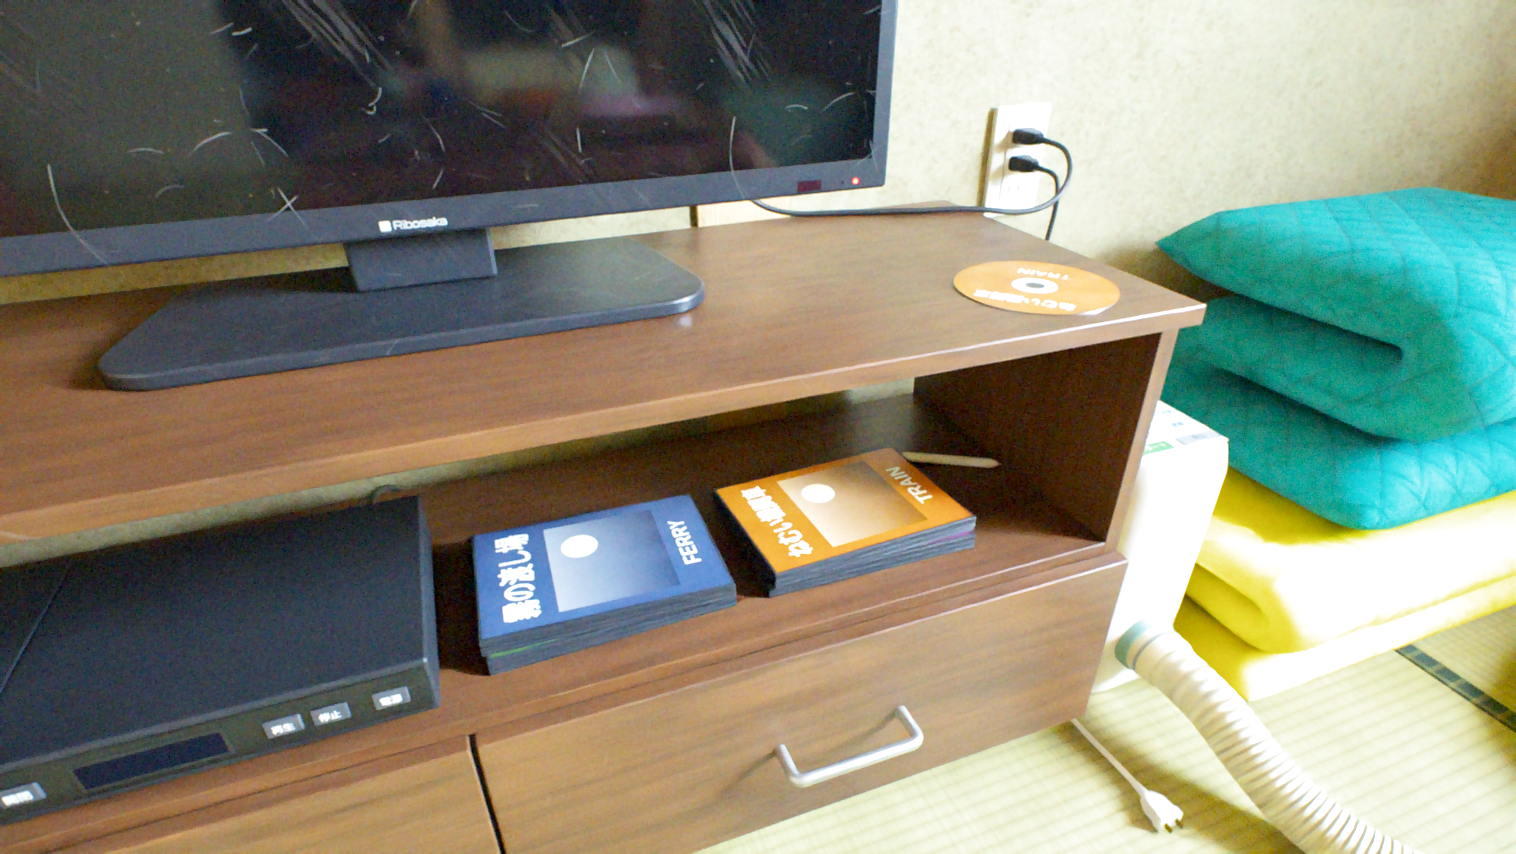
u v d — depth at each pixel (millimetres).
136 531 775
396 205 539
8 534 369
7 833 474
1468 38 1080
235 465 401
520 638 576
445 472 859
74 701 492
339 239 537
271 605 566
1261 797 725
